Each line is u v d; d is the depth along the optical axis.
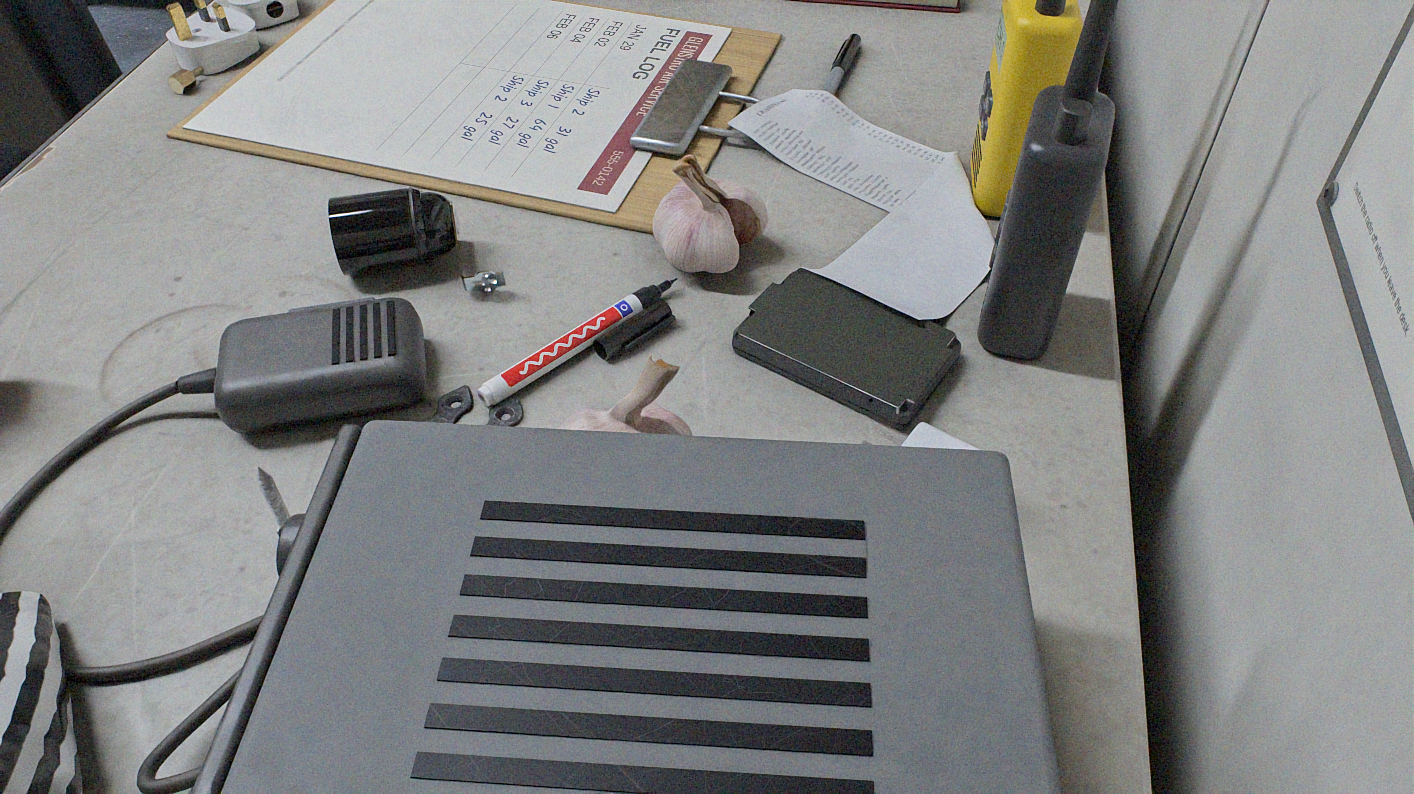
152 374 0.494
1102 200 0.590
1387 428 0.306
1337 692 0.326
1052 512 0.440
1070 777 0.362
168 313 0.524
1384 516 0.313
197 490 0.447
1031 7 0.504
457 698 0.290
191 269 0.547
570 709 0.287
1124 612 0.407
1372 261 0.331
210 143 0.623
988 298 0.486
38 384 0.490
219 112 0.641
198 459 0.459
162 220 0.576
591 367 0.498
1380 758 0.294
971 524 0.331
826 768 0.276
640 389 0.408
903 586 0.315
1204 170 0.556
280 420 0.458
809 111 0.632
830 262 0.552
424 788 0.272
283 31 0.722
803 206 0.585
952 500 0.337
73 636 0.398
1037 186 0.432
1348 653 0.323
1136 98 0.748
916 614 0.308
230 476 0.452
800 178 0.603
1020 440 0.468
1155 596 0.529
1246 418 0.441
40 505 0.441
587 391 0.487
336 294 0.534
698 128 0.622
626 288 0.537
